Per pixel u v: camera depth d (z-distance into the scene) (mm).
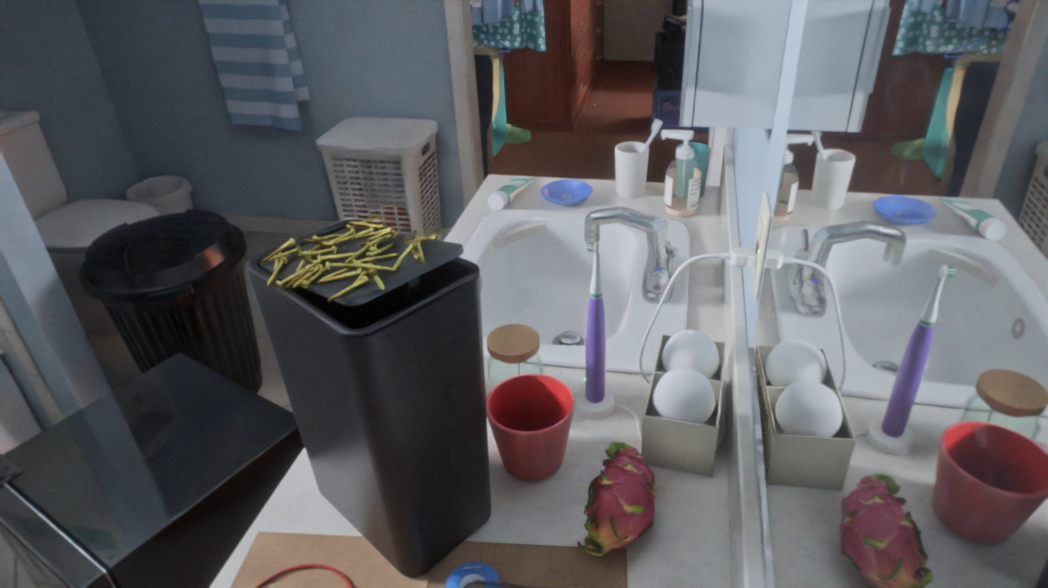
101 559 1212
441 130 2922
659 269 1143
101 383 2102
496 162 4046
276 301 654
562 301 1446
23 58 2761
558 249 1462
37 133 2624
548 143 4279
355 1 2712
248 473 1401
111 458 1421
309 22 2797
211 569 1387
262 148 3158
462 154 2944
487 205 1531
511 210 1477
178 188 3309
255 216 3356
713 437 813
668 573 736
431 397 654
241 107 2949
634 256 1353
